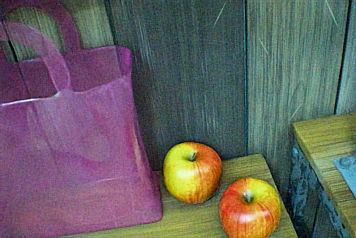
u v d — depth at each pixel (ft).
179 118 1.856
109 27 1.543
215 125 1.909
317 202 2.393
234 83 1.777
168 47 1.628
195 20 1.571
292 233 1.617
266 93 1.834
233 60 1.705
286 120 1.950
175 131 1.899
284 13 1.600
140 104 1.780
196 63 1.691
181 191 1.721
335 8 1.612
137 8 1.510
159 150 1.959
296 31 1.657
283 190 2.271
